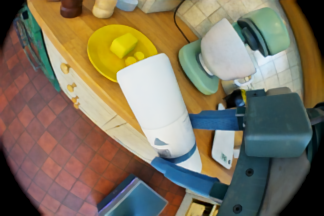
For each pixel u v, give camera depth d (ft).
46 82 2.258
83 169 2.238
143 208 2.036
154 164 0.322
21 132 1.394
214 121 0.352
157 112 0.285
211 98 1.296
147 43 0.866
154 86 0.265
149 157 2.321
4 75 1.175
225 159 0.998
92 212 1.753
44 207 0.946
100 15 0.670
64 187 1.672
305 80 0.962
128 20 0.889
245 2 1.006
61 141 2.146
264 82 1.688
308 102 0.992
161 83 0.271
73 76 1.073
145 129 0.326
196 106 1.042
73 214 1.388
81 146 2.458
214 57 0.865
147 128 0.319
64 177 1.807
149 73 0.255
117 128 1.572
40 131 1.823
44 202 1.039
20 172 0.953
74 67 0.555
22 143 1.324
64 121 2.375
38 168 1.414
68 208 1.409
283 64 1.225
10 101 1.300
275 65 1.348
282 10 0.704
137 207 1.974
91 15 0.656
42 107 2.035
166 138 0.313
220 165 1.009
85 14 0.623
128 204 1.902
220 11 1.330
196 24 1.693
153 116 0.290
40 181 1.287
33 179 1.163
